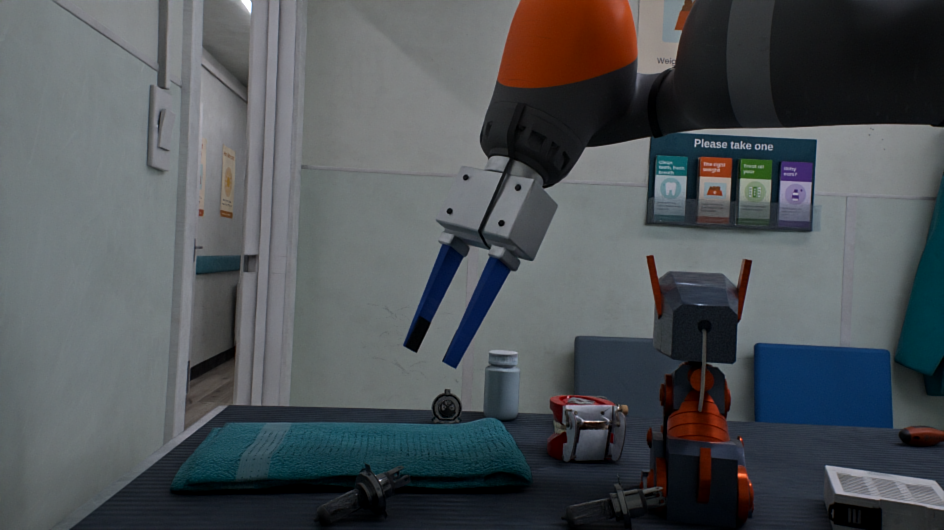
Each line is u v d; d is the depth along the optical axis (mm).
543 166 733
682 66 666
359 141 2422
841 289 2531
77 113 890
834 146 2532
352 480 759
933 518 681
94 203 942
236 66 6413
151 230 1136
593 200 2474
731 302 743
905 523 692
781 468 922
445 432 906
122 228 1030
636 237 2484
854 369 2447
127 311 1061
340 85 2419
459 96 2445
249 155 2236
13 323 776
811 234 2525
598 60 724
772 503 784
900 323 2544
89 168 925
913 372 2546
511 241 696
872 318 2538
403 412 1126
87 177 921
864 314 2536
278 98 2243
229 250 6867
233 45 5747
